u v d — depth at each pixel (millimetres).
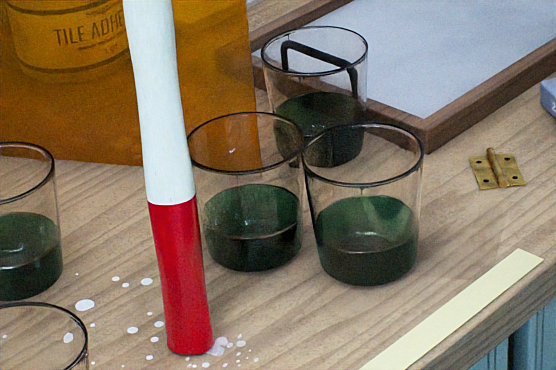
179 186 913
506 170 1156
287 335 998
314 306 1024
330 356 974
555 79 1232
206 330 978
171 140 896
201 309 968
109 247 1109
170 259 944
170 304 966
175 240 934
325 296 1033
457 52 1319
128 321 1025
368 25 1381
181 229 929
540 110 1240
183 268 946
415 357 963
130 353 994
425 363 961
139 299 1047
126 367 980
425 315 1005
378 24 1381
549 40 1327
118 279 1071
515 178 1144
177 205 919
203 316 971
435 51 1323
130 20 854
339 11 1413
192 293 958
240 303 1034
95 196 1174
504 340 1091
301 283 1049
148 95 881
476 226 1094
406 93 1258
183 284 953
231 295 1043
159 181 912
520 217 1100
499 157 1174
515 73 1250
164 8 850
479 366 1075
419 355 965
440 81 1273
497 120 1230
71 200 1172
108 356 992
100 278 1074
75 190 1185
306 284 1048
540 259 1048
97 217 1147
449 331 984
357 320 1006
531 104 1250
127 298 1050
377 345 981
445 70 1290
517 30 1350
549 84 1225
